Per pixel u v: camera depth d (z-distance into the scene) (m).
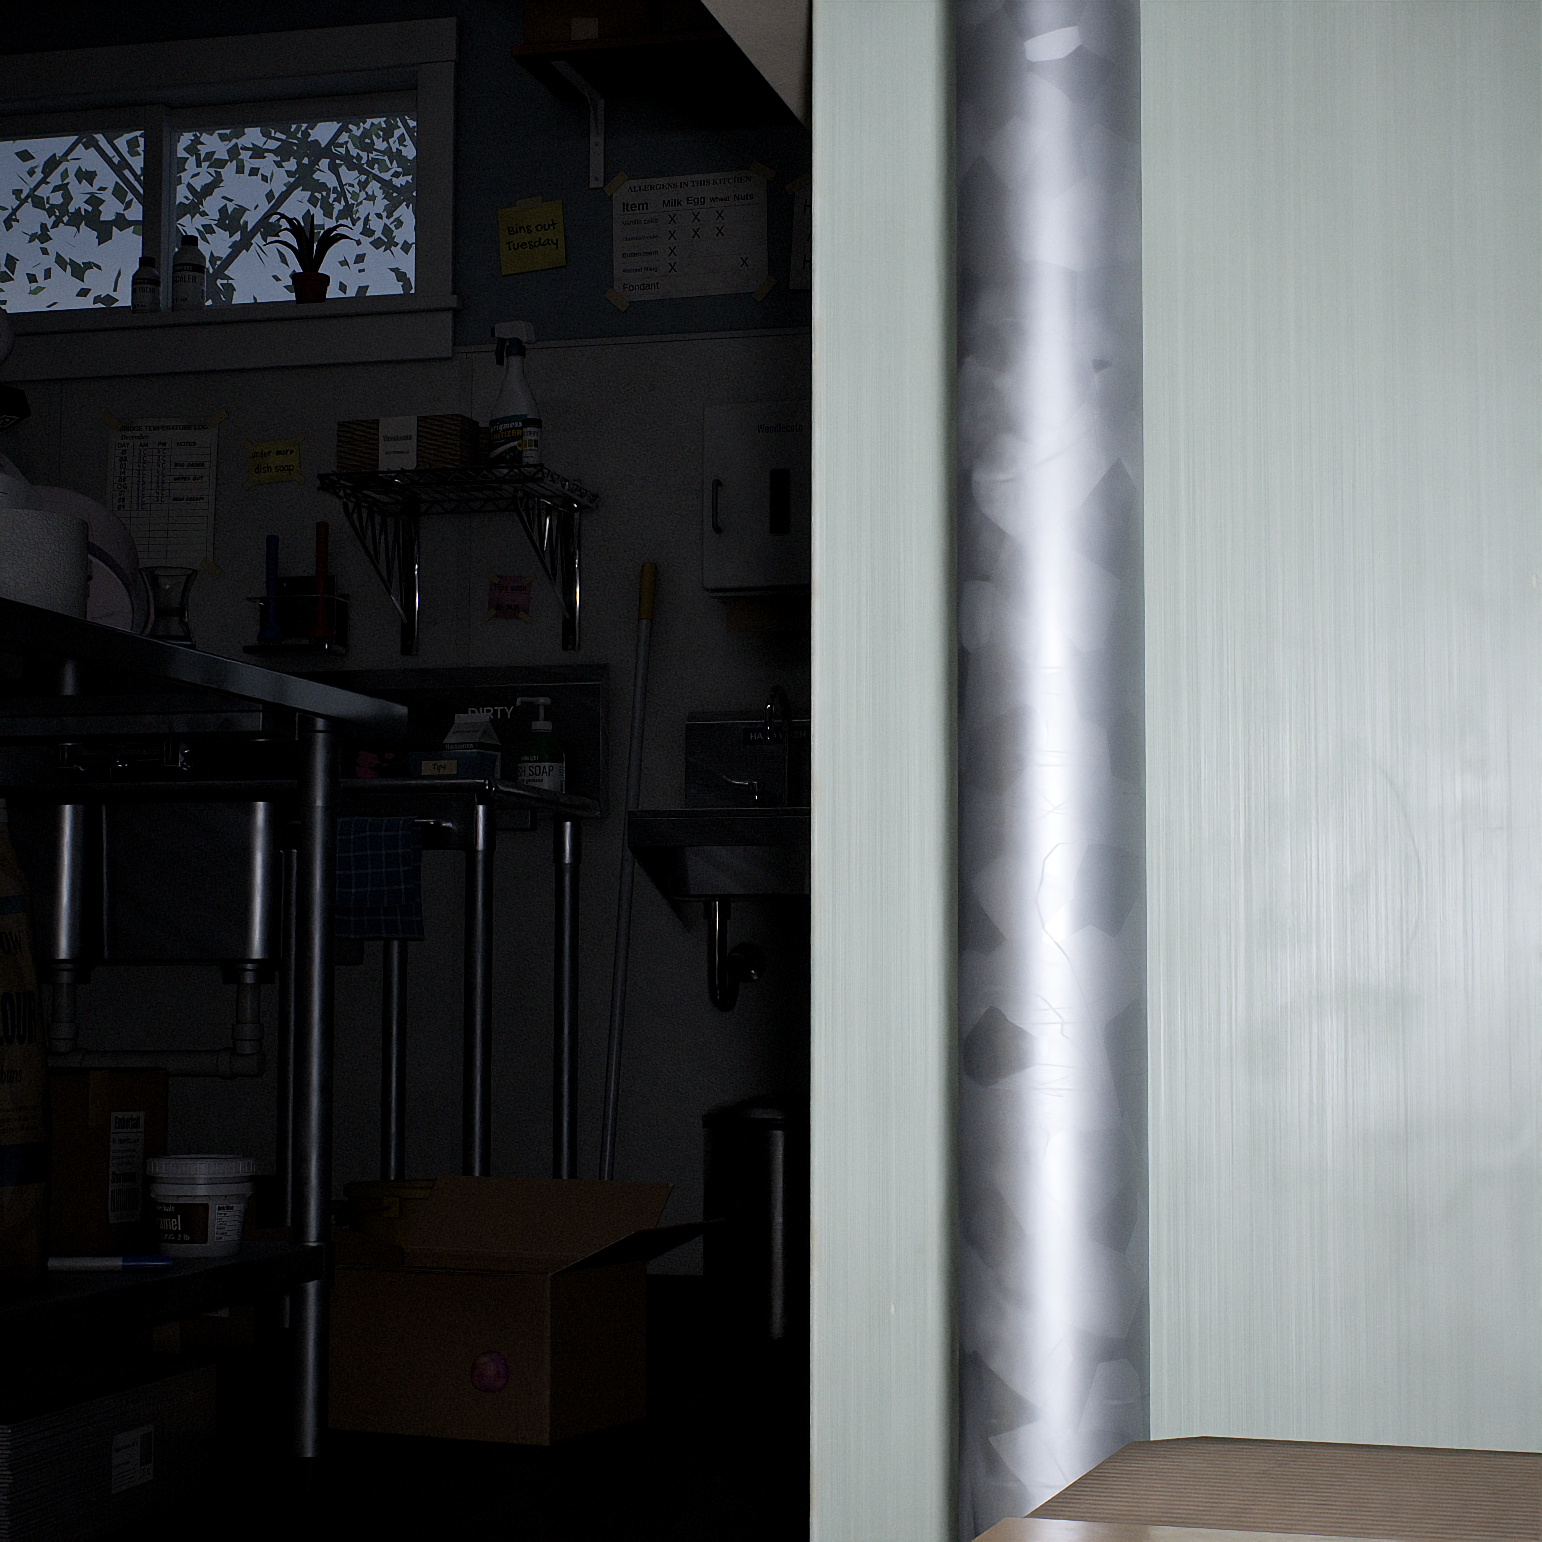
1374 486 0.759
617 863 5.061
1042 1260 0.610
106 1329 4.664
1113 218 0.631
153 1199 3.169
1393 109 0.765
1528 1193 0.736
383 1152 5.016
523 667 5.117
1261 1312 0.750
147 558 5.322
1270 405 0.767
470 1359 3.718
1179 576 0.770
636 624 5.085
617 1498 3.284
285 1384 4.250
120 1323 2.826
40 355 5.399
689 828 4.662
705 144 5.124
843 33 0.804
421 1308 3.754
